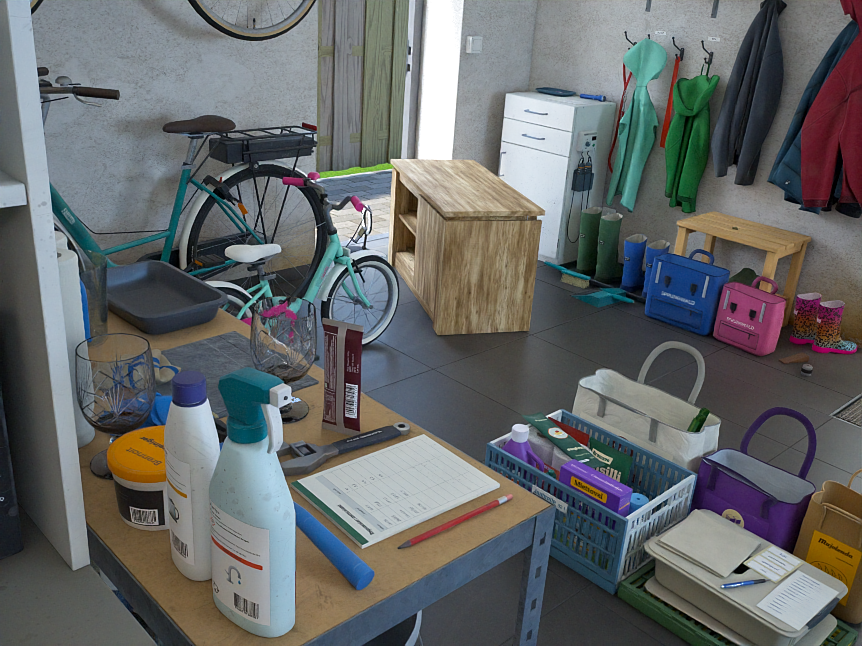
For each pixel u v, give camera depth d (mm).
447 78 4674
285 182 3349
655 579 2239
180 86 3554
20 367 849
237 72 3712
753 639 2030
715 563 2134
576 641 2090
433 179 4070
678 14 4246
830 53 3686
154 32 3406
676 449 2452
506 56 4820
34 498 918
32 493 919
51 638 787
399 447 1129
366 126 6403
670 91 4333
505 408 3181
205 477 826
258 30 3358
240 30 3303
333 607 849
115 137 3436
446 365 3491
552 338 3823
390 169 6752
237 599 802
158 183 3627
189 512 838
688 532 2249
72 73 3242
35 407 842
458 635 2083
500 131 4987
